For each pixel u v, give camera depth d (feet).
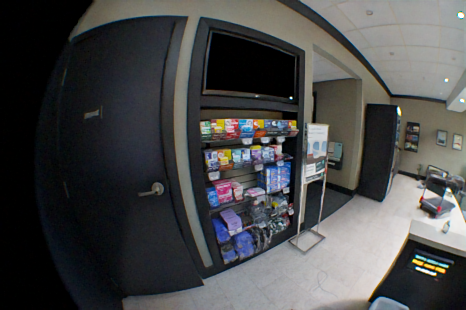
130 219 2.033
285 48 3.951
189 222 3.249
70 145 0.798
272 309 2.973
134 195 2.078
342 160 10.359
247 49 3.290
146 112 1.978
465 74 3.260
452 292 0.921
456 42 1.929
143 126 2.004
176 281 2.813
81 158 1.094
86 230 1.126
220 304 2.890
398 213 7.488
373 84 9.779
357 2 2.910
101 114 1.308
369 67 8.483
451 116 9.296
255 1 2.803
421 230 1.930
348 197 9.964
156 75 1.888
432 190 6.676
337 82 9.484
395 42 4.683
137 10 0.941
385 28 3.921
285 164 5.200
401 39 4.215
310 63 4.871
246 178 5.011
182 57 2.314
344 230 6.550
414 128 13.162
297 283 3.914
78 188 1.046
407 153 14.392
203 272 3.602
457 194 8.592
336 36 5.447
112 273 1.494
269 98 4.145
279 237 5.635
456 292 0.830
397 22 3.180
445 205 6.355
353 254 5.003
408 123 13.665
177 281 2.832
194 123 2.903
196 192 3.233
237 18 2.744
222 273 4.042
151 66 1.757
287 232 5.903
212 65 2.862
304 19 4.151
